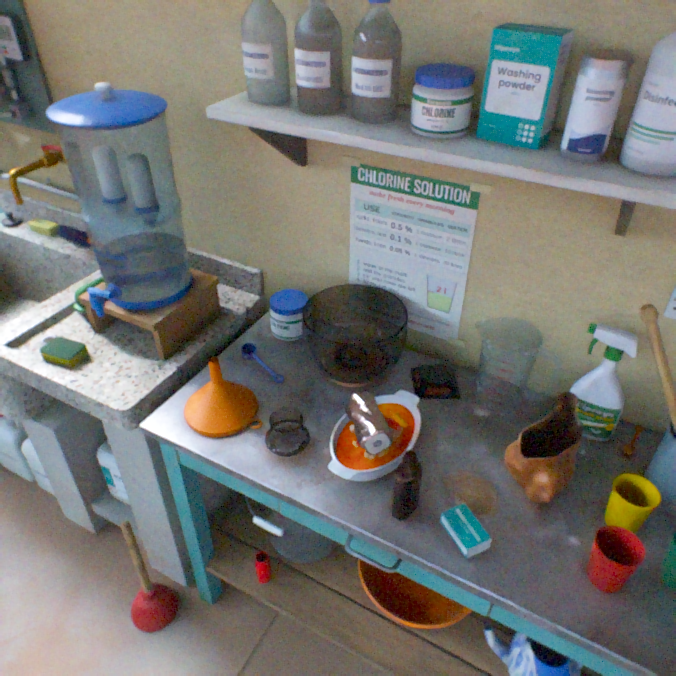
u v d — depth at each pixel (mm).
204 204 1612
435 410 1342
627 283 1158
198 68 1381
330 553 1695
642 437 1282
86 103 1221
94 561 1893
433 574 1052
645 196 857
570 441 1173
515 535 1086
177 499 1497
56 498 2085
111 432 1486
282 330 1525
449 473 1199
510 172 933
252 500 1839
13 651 1678
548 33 889
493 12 1020
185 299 1488
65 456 1738
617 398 1200
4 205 2061
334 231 1442
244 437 1274
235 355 1496
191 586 1826
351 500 1145
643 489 1082
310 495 1154
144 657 1662
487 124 1002
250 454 1236
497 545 1070
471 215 1237
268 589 1609
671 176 889
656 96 839
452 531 1069
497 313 1339
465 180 1206
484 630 1394
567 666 1342
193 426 1280
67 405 1748
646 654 924
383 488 1168
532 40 899
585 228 1140
